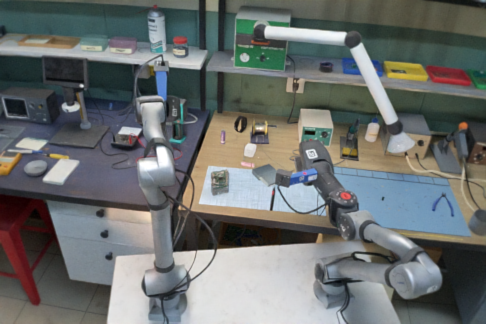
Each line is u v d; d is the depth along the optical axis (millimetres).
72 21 1807
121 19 1773
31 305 1901
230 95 1907
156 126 931
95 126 1765
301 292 1203
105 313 1892
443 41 1643
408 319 1917
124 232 1522
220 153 1659
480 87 1538
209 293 1188
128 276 1227
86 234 1557
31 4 1784
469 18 1575
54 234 2033
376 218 1376
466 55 1659
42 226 2325
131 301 1157
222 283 1218
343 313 1150
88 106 1935
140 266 1259
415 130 1631
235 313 1138
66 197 1419
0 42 1767
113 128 1784
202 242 2270
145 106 1019
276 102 1896
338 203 1040
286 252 1325
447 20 1594
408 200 1458
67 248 1619
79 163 1570
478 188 1533
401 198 1465
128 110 1918
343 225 1006
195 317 1124
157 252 1012
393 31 1650
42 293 1961
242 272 1254
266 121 1728
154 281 1058
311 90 1841
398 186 1521
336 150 1708
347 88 1813
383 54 1708
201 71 1820
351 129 1663
